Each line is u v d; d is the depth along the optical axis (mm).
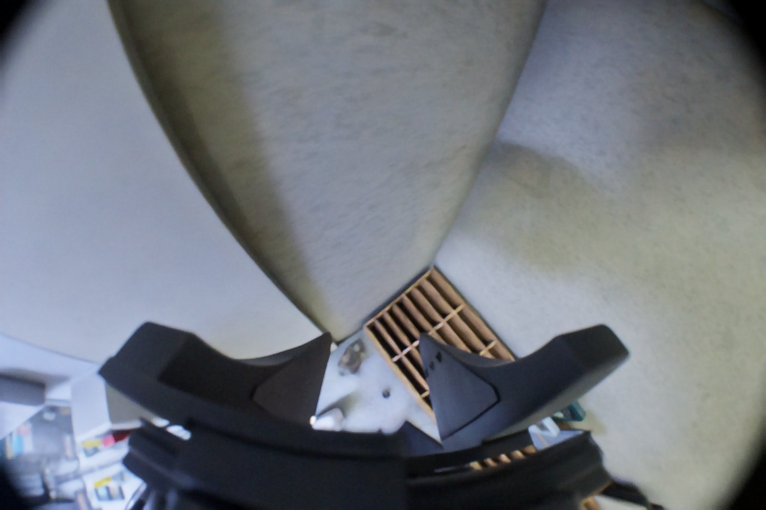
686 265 60
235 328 128
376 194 139
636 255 100
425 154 136
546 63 95
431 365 102
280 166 81
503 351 296
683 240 60
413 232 227
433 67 81
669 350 76
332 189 111
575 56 74
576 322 175
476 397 55
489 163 197
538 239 187
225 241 77
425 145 128
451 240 316
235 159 66
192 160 54
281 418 57
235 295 105
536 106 124
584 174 119
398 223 190
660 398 78
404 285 394
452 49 76
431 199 194
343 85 69
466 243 290
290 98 61
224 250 80
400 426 343
